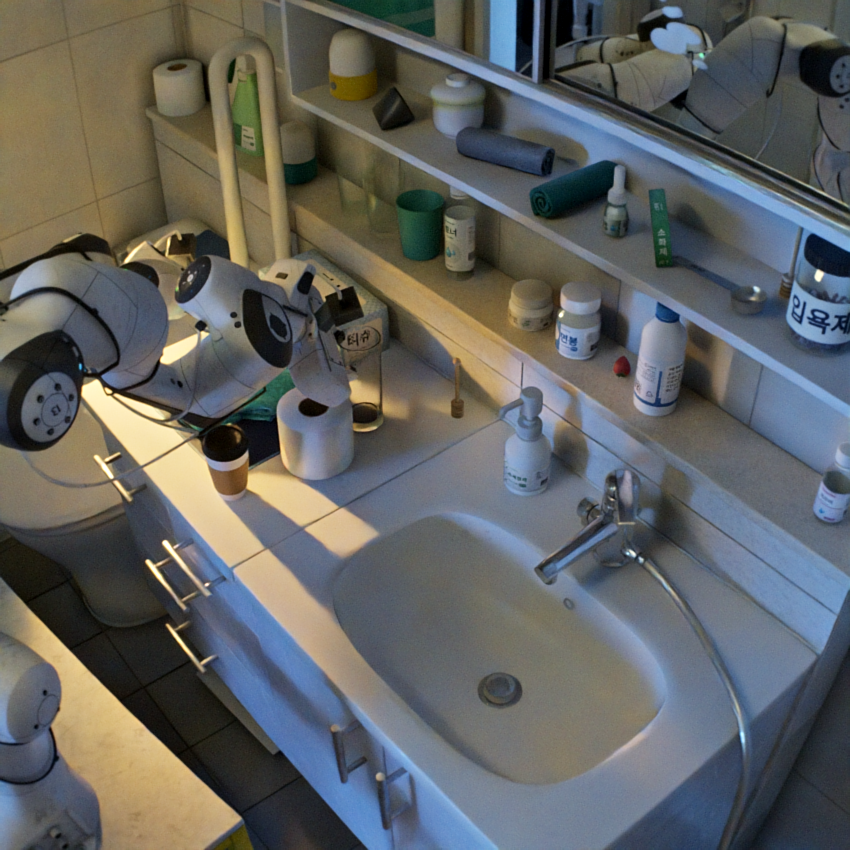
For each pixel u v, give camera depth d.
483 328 1.545
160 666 2.256
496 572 1.503
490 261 1.669
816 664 1.278
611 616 1.338
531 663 1.438
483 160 1.414
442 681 1.419
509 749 1.331
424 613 1.504
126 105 2.179
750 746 1.167
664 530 1.425
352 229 1.763
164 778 1.300
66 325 0.978
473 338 1.600
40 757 1.116
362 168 1.848
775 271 1.197
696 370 1.400
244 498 1.502
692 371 1.408
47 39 1.967
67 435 2.157
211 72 1.593
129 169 2.272
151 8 2.088
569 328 1.440
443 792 1.134
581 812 1.109
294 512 1.479
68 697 1.396
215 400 1.286
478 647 1.464
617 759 1.162
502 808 1.117
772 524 1.227
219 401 1.288
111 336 1.014
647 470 1.400
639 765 1.154
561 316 1.468
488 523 1.467
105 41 2.060
